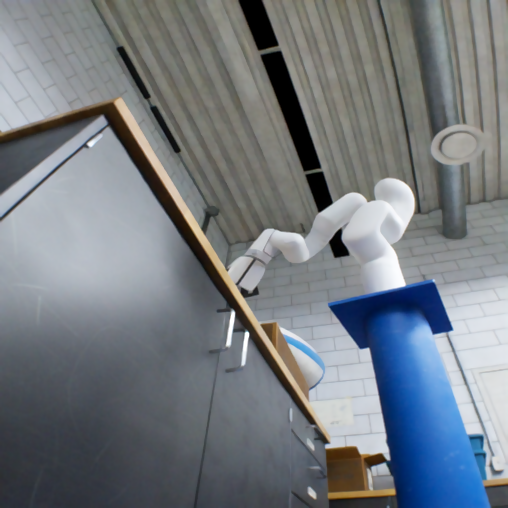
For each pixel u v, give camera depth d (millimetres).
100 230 550
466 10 3803
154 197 735
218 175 5376
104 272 533
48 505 334
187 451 593
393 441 653
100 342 485
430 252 4858
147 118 4523
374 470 2896
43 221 448
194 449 614
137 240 637
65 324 437
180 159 5177
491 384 3232
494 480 2031
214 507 611
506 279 4166
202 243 840
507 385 3180
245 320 1004
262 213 5733
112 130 649
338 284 4813
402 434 646
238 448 771
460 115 4624
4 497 298
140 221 663
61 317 434
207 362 755
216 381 768
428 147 4944
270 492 859
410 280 4551
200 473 609
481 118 4611
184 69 4415
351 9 3856
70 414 402
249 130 4911
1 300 365
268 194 5507
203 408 685
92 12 3838
